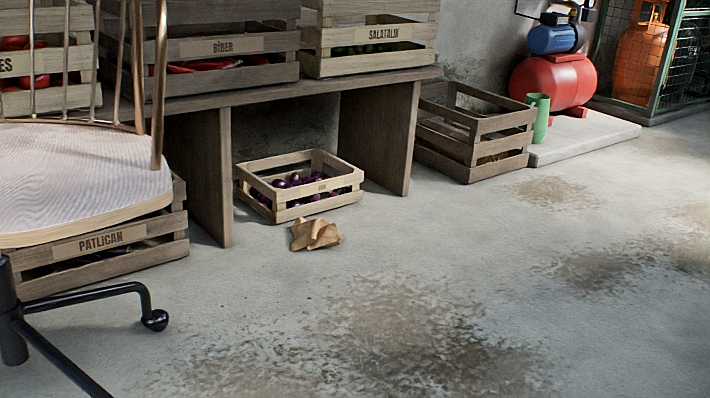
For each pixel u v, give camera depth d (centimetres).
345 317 147.5
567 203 218.8
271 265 166.7
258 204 192.6
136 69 97.5
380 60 184.1
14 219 73.4
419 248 181.1
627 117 323.6
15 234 70.7
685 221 211.8
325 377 127.8
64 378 121.4
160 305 146.4
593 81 290.7
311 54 185.5
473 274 169.8
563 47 275.2
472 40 268.6
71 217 74.9
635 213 215.0
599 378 133.0
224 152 160.7
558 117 298.5
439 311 152.5
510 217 204.8
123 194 81.8
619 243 193.0
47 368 123.6
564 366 136.1
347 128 229.1
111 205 78.6
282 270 164.8
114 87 151.2
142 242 170.6
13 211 75.2
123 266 154.4
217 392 121.4
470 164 223.9
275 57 172.8
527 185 231.5
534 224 201.2
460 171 227.5
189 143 175.6
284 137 224.0
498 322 149.9
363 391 124.8
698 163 269.9
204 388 122.2
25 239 71.4
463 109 265.8
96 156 93.3
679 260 185.2
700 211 220.8
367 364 132.5
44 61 125.2
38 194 80.0
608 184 238.5
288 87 165.2
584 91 288.5
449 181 229.7
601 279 171.9
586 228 201.2
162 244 159.9
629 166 259.3
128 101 144.3
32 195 79.6
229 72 153.1
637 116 319.2
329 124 235.2
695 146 292.6
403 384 127.5
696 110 348.9
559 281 169.4
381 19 212.8
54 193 80.7
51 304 106.5
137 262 156.6
